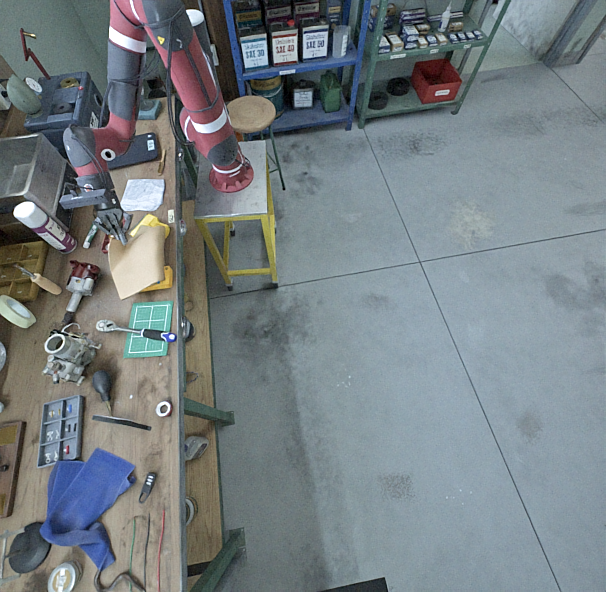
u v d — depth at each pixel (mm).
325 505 1473
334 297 1957
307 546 1407
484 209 2226
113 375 906
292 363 1780
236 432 1628
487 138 2548
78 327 977
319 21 1998
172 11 695
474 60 3038
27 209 940
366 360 1774
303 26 1979
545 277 1970
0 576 644
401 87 2618
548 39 2854
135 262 1010
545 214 2188
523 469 1512
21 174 1142
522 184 2317
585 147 2464
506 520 1425
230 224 2077
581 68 2922
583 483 1478
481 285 1960
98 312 998
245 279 2037
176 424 841
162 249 1039
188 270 1849
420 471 1523
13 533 671
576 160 2406
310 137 2627
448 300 1922
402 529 1423
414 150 2516
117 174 1274
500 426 1600
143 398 874
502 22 3277
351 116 2531
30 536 725
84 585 696
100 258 1092
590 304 1879
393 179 2384
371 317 1889
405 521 1436
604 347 1761
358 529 1428
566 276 1968
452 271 2011
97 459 805
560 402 1641
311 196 2336
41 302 1021
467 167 2413
